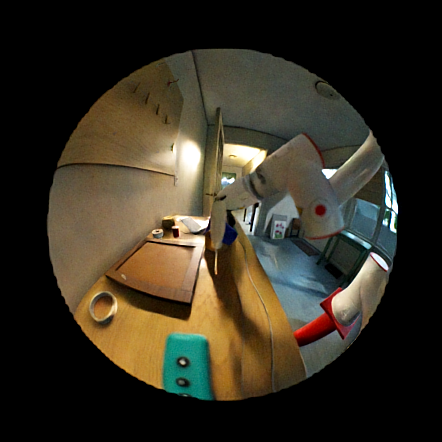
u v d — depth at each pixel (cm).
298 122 83.5
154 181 41.8
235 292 20.2
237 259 32.3
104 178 14.9
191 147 87.2
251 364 5.5
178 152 61.5
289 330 10.1
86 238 10.8
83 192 8.9
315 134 90.2
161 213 53.1
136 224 32.6
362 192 56.7
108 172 15.7
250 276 25.2
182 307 15.3
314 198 10.8
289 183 14.2
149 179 37.5
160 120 28.3
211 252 35.1
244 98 67.8
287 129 113.2
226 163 446.2
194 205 136.2
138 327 8.4
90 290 8.0
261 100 65.4
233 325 12.8
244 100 71.7
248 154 292.2
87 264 9.9
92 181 11.0
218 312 15.3
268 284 22.2
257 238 219.3
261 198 22.7
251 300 18.1
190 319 13.2
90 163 8.3
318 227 11.1
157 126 28.6
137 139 21.4
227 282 23.1
